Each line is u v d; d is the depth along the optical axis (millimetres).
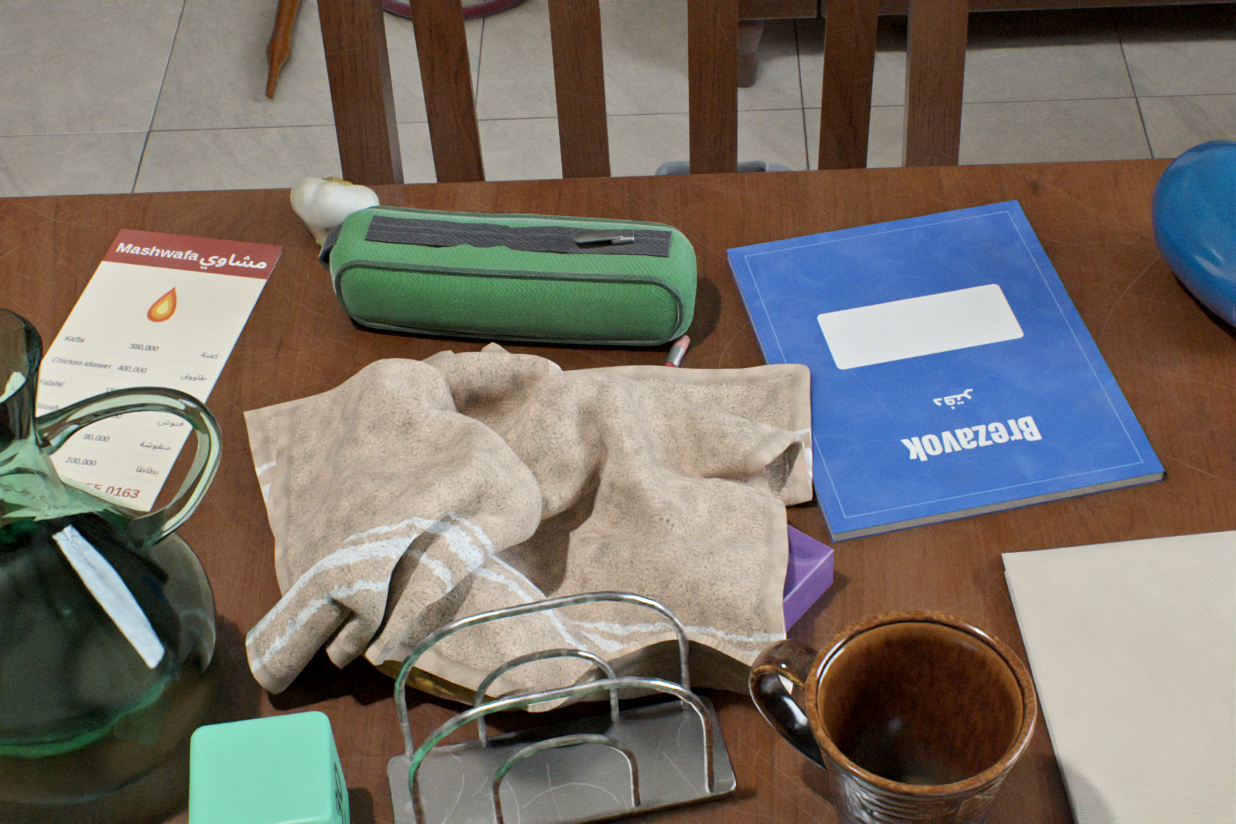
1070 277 1149
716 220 1199
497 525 950
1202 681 944
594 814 908
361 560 921
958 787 795
